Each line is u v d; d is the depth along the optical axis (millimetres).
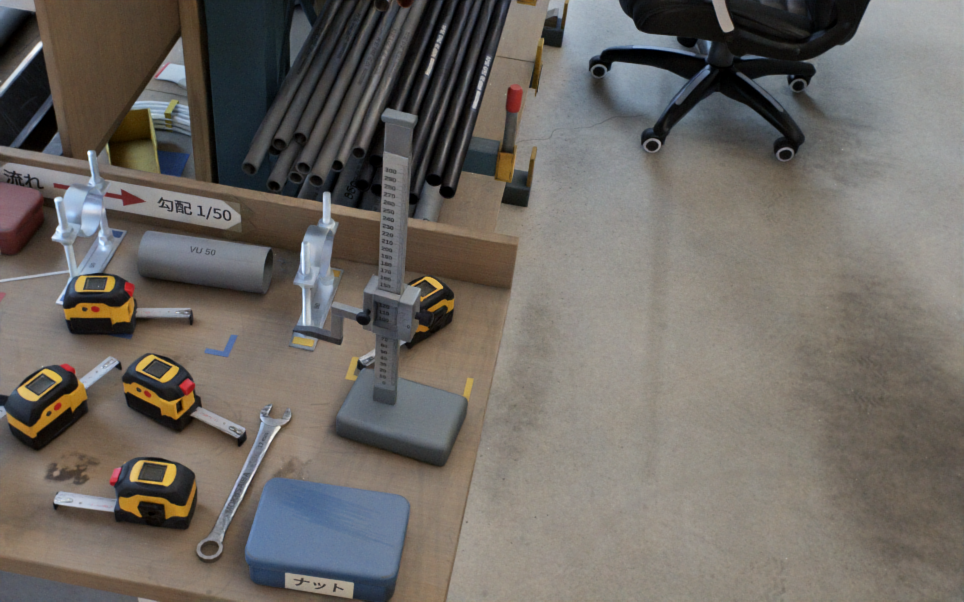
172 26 1850
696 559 2289
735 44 3030
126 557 1200
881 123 3494
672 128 3370
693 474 2444
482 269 1532
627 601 2204
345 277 1537
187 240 1472
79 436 1307
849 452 2529
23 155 1532
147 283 1494
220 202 1525
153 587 1181
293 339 1442
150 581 1182
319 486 1221
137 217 1568
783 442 2532
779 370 2692
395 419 1321
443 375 1426
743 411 2588
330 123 1902
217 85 1938
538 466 2420
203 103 1978
